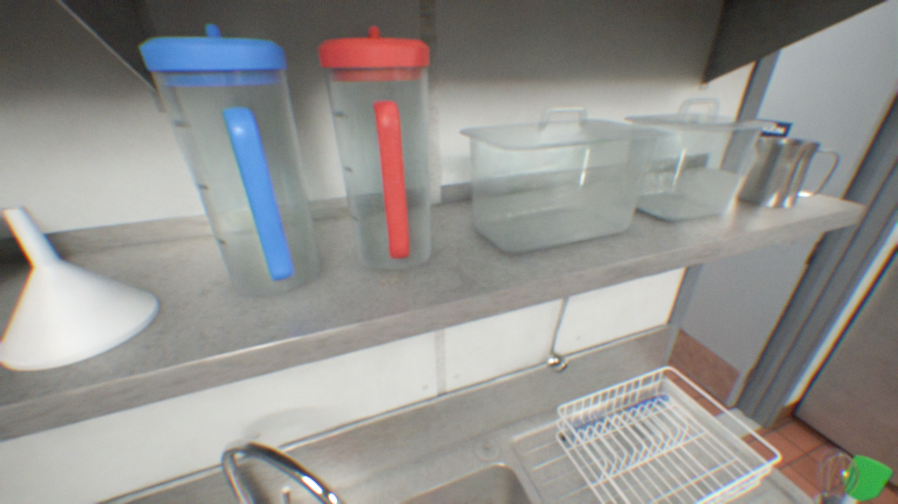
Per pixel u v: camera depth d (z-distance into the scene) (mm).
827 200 697
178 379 330
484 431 1032
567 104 706
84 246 521
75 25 425
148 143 497
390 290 430
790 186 642
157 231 546
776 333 1916
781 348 1895
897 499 1729
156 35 453
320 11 503
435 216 638
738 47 734
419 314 399
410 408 883
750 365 2019
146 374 318
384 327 390
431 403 898
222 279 455
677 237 554
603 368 1116
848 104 1473
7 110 435
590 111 732
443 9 557
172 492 730
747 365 2035
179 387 334
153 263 493
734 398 2147
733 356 2102
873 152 1466
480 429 1021
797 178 636
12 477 630
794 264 1742
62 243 510
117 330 350
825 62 1517
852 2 576
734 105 872
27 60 423
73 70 440
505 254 509
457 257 502
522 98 667
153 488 720
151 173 513
